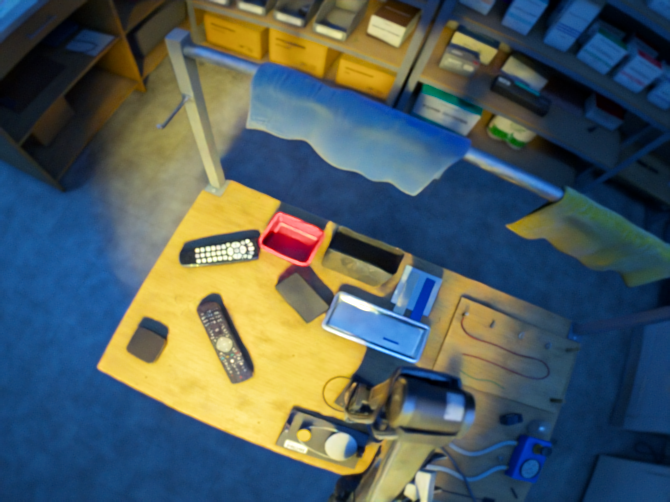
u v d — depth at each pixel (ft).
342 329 2.790
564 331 3.023
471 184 6.716
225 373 2.575
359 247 2.782
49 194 5.589
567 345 2.942
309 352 2.710
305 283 2.772
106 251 5.440
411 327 2.862
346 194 6.308
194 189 5.982
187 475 4.523
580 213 1.576
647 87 4.348
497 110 5.349
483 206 6.597
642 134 5.241
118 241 5.521
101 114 5.860
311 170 6.372
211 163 2.621
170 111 6.415
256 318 2.741
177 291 2.722
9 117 4.365
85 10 4.691
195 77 1.823
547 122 5.382
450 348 2.814
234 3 5.396
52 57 4.797
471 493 2.449
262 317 2.750
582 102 5.703
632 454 5.357
